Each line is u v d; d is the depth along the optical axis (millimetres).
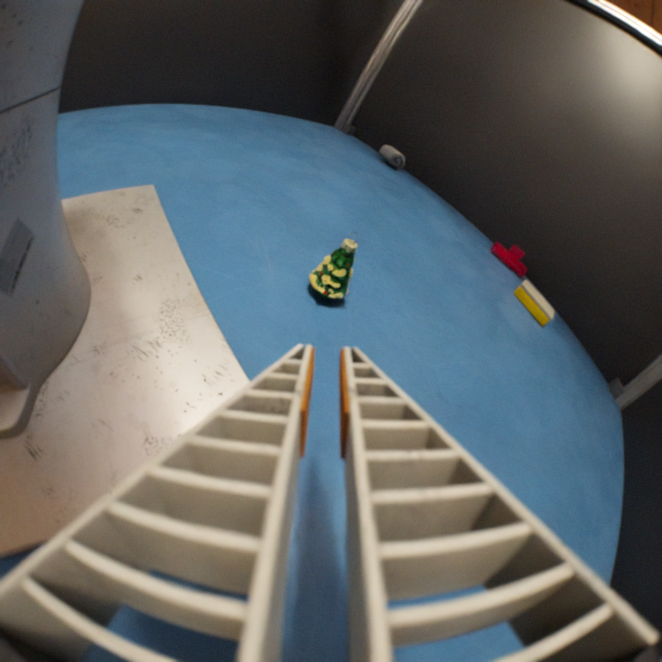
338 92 832
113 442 117
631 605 98
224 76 579
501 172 658
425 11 545
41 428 97
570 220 563
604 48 243
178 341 172
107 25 236
